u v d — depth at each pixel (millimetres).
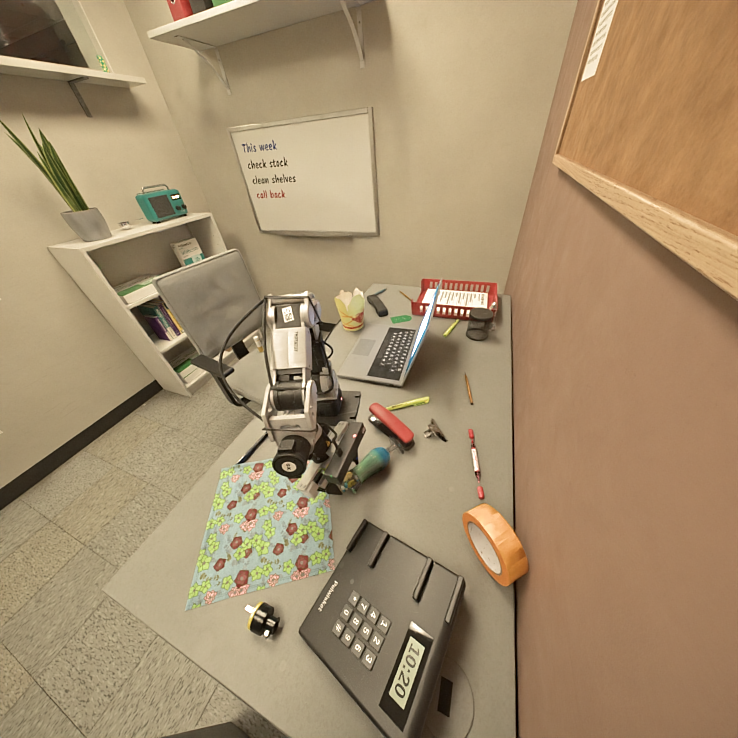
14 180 1240
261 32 1324
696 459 172
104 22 1417
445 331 1052
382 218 1677
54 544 1229
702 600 152
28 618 1030
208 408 1828
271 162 1703
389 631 380
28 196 1286
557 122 908
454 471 610
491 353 926
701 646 148
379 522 540
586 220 453
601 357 316
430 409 755
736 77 179
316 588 466
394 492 584
